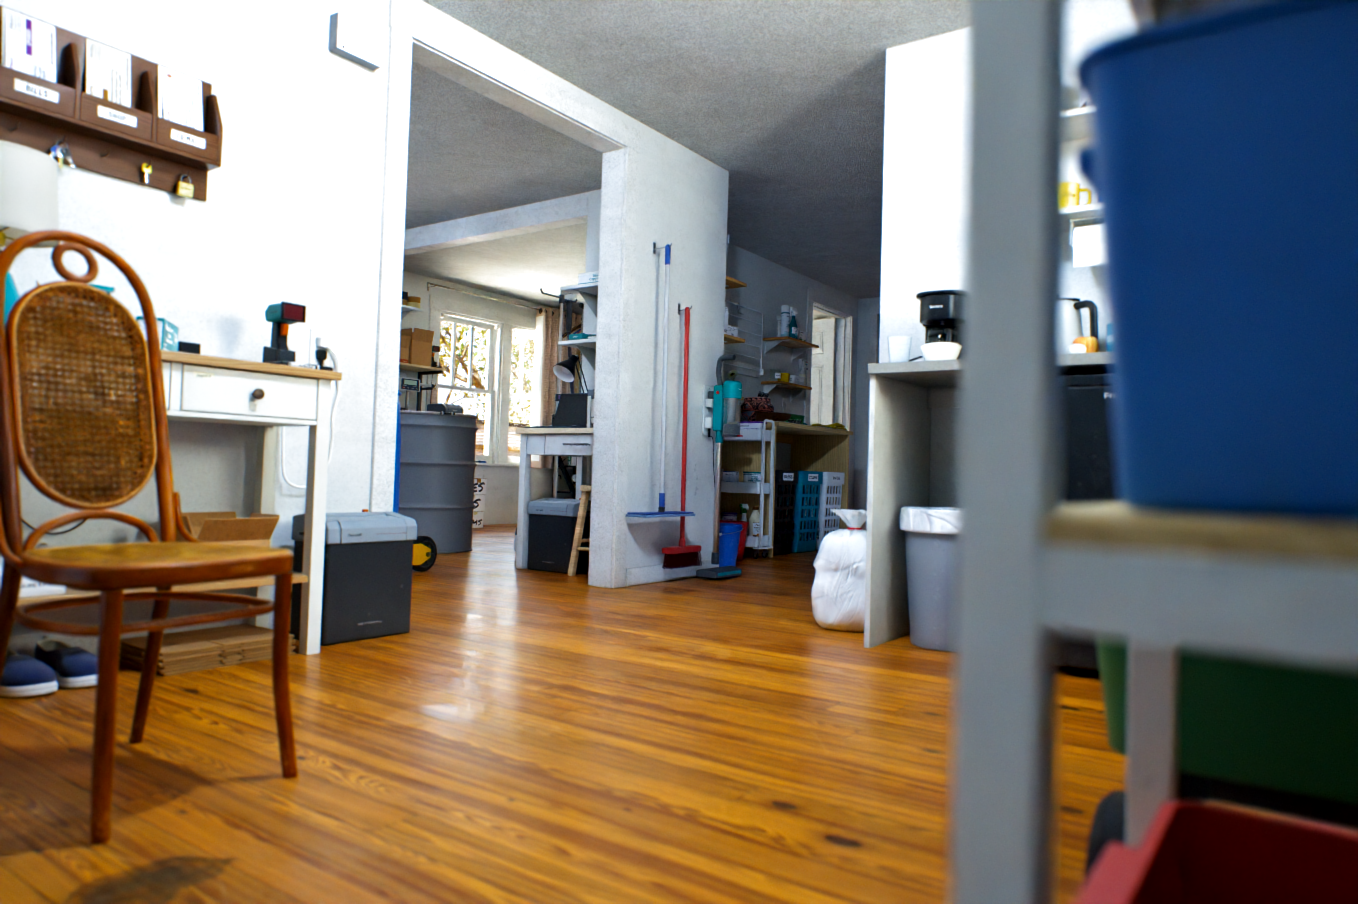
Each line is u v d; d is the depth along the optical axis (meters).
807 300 7.330
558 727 1.837
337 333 2.902
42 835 1.241
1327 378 0.336
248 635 2.422
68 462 1.496
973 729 0.347
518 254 6.876
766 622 3.241
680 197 4.484
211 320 2.568
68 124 2.215
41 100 2.147
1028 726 0.335
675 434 4.460
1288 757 0.770
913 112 3.347
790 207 5.468
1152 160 0.368
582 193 5.305
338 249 2.903
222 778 1.484
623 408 4.093
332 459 2.890
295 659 2.397
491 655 2.524
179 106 2.462
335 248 2.894
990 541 0.346
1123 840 0.899
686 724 1.888
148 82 2.377
